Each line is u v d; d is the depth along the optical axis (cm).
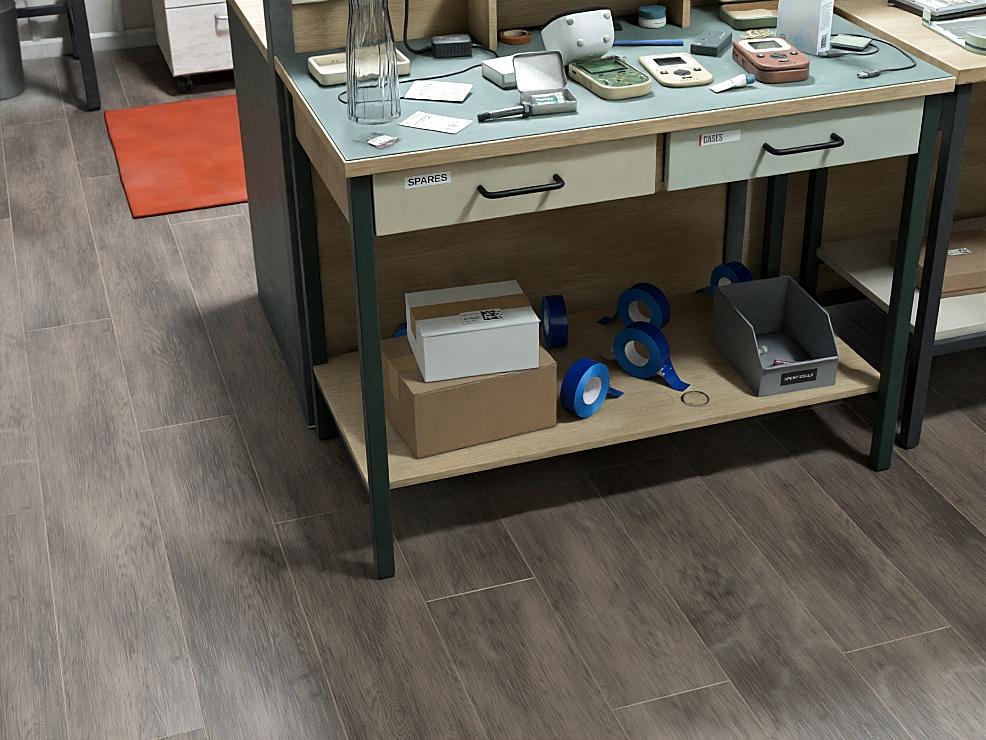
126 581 247.3
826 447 278.6
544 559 250.2
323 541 256.0
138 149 419.8
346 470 275.2
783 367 259.5
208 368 310.0
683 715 216.7
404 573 247.6
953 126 245.2
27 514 264.9
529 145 214.9
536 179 219.5
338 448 281.9
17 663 229.8
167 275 349.5
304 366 281.2
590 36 234.3
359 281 218.3
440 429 245.8
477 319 243.3
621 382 267.9
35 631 236.5
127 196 389.3
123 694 223.2
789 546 251.9
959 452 276.2
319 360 275.6
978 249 286.3
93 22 499.3
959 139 246.8
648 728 214.5
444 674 225.6
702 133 224.8
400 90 232.6
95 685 225.1
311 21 251.1
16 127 439.7
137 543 256.6
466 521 260.3
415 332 244.9
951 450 276.8
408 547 253.9
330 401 264.2
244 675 226.3
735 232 298.2
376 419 230.7
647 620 235.7
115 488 271.6
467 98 228.7
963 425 284.4
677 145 224.4
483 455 247.8
